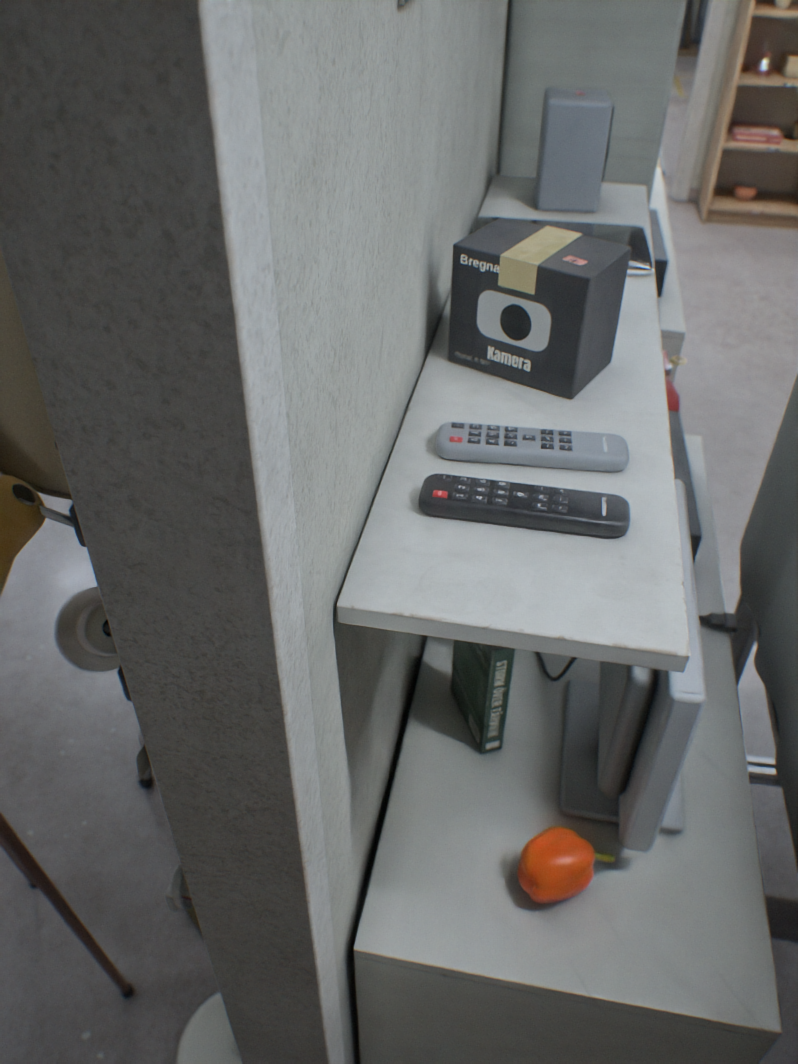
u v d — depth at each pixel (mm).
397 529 701
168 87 308
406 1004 981
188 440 409
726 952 916
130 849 1937
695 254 4771
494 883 978
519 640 617
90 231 350
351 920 949
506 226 884
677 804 1043
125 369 390
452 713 1169
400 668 1090
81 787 2064
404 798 1065
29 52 309
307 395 496
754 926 938
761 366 3750
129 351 383
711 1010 869
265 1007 836
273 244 403
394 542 688
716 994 881
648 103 1409
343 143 501
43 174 338
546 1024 942
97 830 1974
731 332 4009
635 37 1354
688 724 798
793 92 4970
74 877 1883
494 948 919
